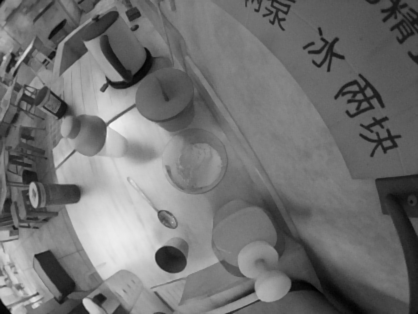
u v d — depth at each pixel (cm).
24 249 90.6
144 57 41.1
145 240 36.2
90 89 44.4
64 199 30.4
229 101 28.5
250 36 12.2
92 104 43.2
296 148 16.1
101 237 35.9
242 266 16.0
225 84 25.5
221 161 39.0
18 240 91.9
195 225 37.2
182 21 24.4
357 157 7.8
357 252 10.3
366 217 8.5
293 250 24.0
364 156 7.2
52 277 69.4
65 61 54.1
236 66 18.4
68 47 58.2
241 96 22.5
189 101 30.3
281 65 11.3
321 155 12.4
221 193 38.6
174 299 32.2
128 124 41.7
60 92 45.0
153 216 37.5
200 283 28.0
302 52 8.0
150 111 30.0
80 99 43.8
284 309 14.1
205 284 26.9
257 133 24.5
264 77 14.6
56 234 104.8
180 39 30.6
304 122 12.7
